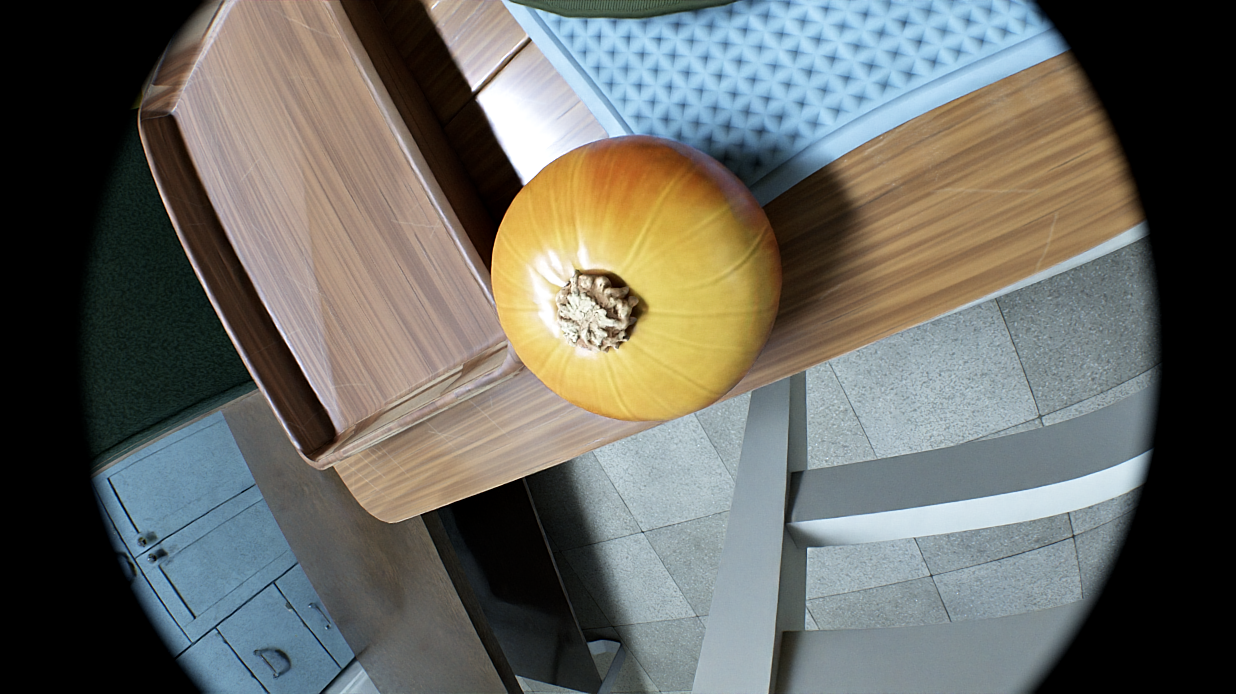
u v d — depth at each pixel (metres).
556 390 0.144
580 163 0.122
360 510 0.906
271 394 0.266
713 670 0.189
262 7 0.200
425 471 0.278
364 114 0.198
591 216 0.115
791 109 0.143
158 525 1.228
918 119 0.131
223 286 0.262
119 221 0.429
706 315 0.118
